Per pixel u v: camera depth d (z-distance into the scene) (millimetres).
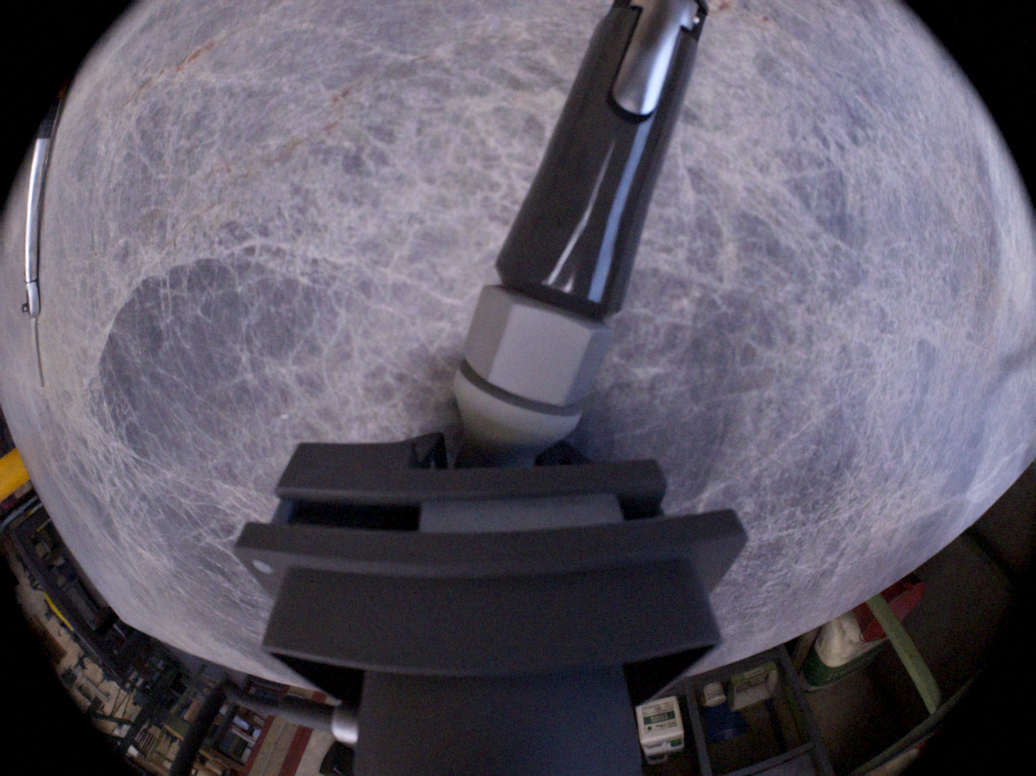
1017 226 74
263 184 115
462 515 72
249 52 92
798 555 161
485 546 63
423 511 73
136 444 172
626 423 140
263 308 133
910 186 91
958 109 64
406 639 51
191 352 143
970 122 63
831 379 127
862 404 129
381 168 113
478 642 51
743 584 169
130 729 1299
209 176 113
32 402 188
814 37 76
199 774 2234
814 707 1077
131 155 106
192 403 154
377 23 92
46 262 128
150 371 150
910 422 130
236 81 98
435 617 54
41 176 94
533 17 90
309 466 78
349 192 117
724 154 103
